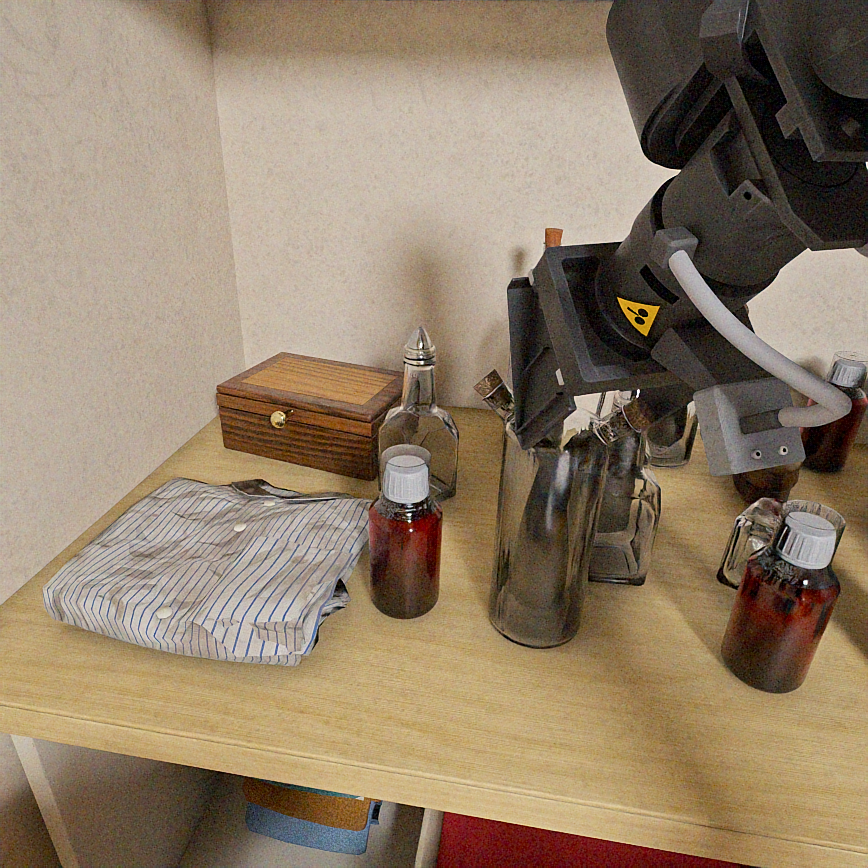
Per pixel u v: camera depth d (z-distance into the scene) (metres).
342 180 0.742
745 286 0.255
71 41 0.499
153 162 0.619
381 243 0.766
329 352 0.840
